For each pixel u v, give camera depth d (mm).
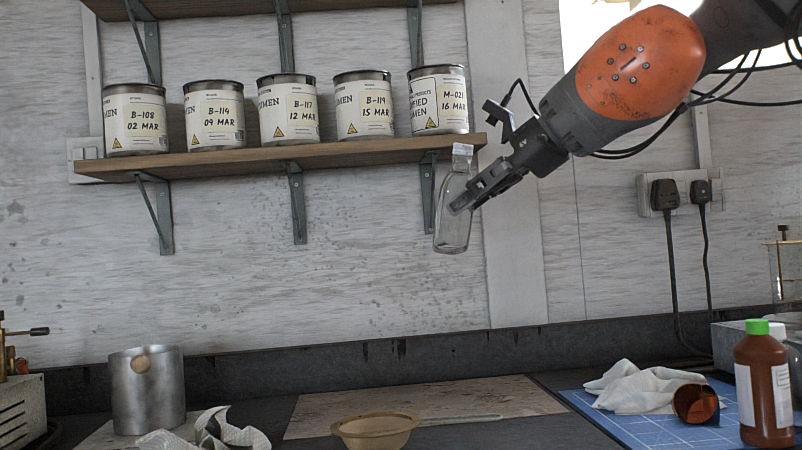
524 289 1369
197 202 1341
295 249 1350
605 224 1391
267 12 1350
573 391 1149
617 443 877
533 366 1342
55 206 1323
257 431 888
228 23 1354
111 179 1256
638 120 831
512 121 914
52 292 1318
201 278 1337
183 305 1333
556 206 1386
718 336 1179
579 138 845
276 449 960
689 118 1409
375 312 1357
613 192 1394
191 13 1322
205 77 1349
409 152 1207
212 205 1342
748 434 811
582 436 908
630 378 1047
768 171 1417
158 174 1237
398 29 1376
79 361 1318
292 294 1347
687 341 1363
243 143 1229
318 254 1353
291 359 1313
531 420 1004
